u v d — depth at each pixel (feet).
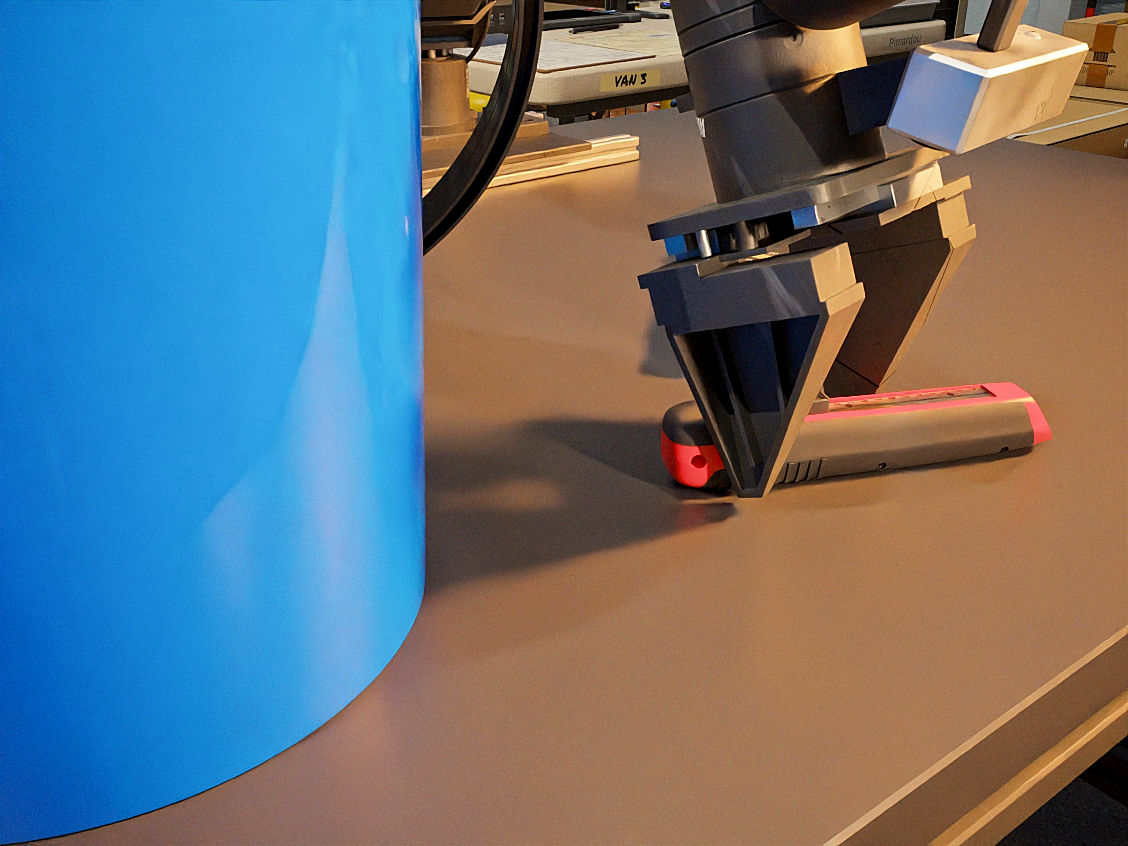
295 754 0.986
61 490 0.764
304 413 0.873
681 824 0.909
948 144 1.042
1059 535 1.308
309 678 0.981
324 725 1.020
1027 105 1.127
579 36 6.289
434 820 0.915
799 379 1.201
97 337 0.730
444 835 0.900
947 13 11.171
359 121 0.841
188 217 0.736
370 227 0.889
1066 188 2.795
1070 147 7.317
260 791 0.946
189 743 0.914
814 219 1.150
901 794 0.941
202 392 0.793
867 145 1.235
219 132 0.730
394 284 0.953
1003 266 2.230
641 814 0.919
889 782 0.950
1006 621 1.156
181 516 0.822
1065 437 1.539
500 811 0.923
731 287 1.194
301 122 0.782
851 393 1.503
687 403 1.396
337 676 1.014
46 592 0.795
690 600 1.194
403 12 0.888
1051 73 1.137
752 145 1.230
